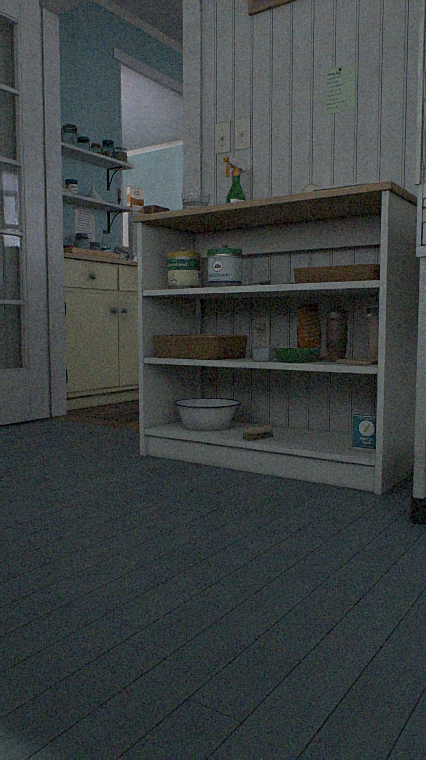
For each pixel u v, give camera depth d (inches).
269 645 35.00
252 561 47.46
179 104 225.14
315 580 43.91
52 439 97.81
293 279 85.88
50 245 118.83
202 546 50.67
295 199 68.45
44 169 116.64
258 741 26.90
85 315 130.38
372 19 76.71
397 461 70.03
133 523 56.54
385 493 66.48
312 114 82.35
